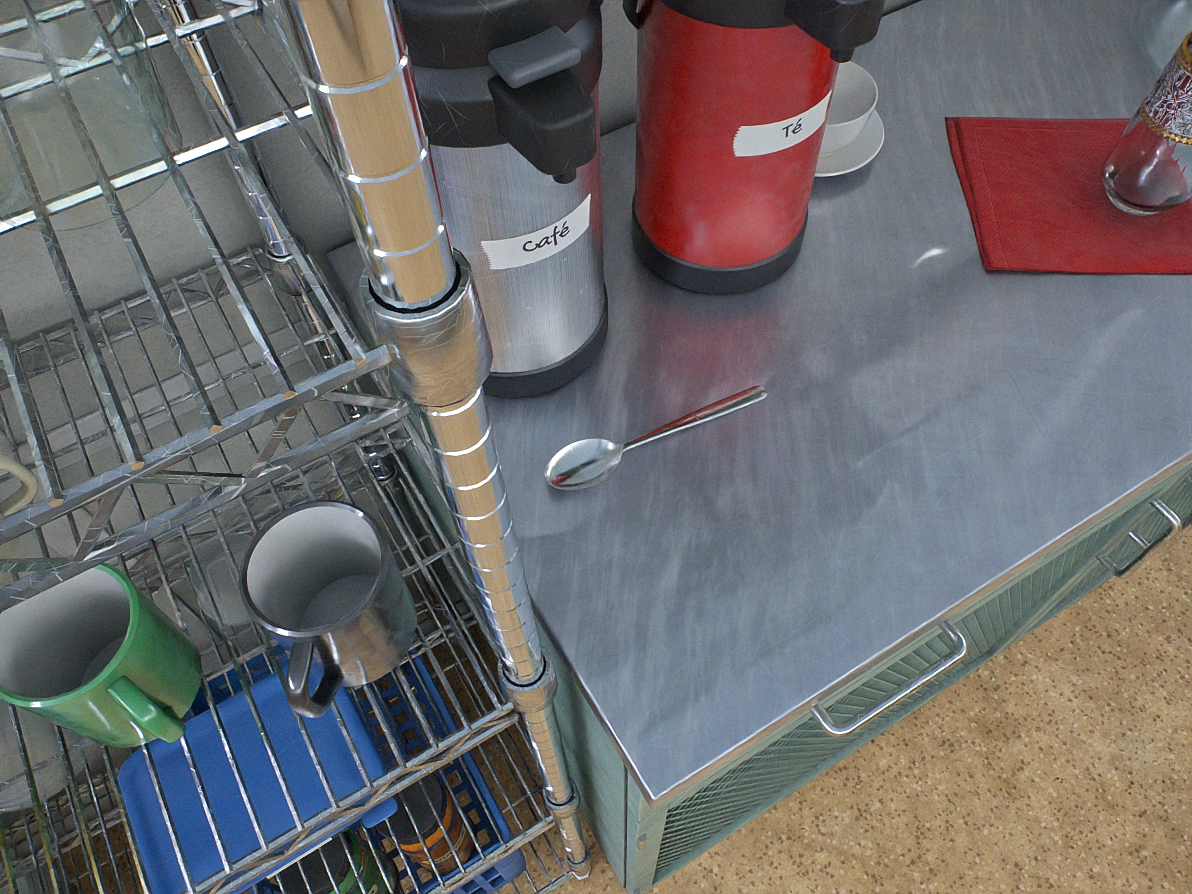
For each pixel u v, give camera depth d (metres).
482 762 1.433
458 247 0.587
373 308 0.264
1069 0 0.978
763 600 0.629
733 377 0.729
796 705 0.591
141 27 0.611
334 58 0.194
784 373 0.730
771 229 0.722
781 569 0.641
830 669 0.603
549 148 0.475
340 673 0.538
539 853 1.362
